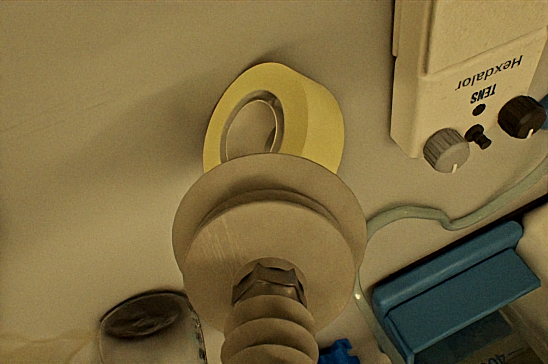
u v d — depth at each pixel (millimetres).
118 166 186
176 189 208
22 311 226
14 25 133
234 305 85
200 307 96
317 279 92
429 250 379
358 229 104
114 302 251
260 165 97
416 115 204
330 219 95
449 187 314
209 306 95
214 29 160
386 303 367
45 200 183
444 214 342
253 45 171
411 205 311
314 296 93
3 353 242
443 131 210
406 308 370
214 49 165
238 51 170
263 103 166
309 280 91
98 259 221
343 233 97
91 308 247
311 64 189
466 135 223
